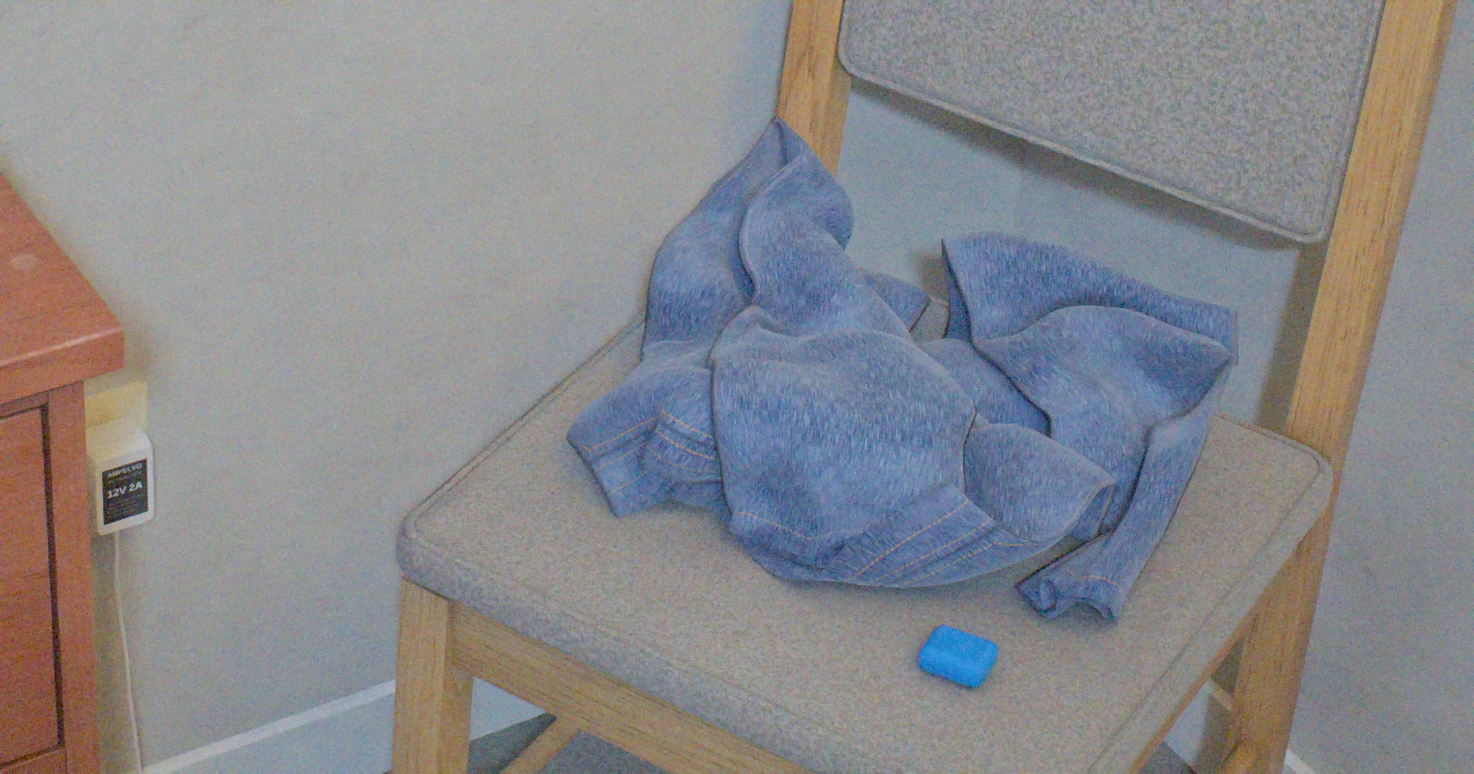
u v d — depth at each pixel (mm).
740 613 1863
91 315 1476
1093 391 1948
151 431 2155
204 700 2298
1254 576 1935
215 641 2277
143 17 1998
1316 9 1949
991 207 2512
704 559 1905
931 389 1900
